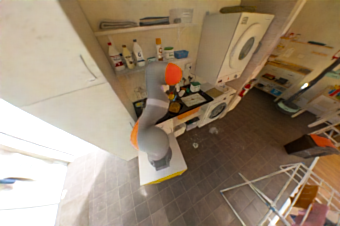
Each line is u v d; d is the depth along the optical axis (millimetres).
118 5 635
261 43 925
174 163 724
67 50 363
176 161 734
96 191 1301
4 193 782
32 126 1178
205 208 1131
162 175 671
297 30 1826
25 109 423
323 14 1439
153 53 995
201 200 1188
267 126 1920
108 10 630
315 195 525
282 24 798
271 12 825
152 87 446
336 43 1448
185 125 1740
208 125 2025
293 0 675
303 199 549
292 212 1022
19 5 233
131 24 614
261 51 1029
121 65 825
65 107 513
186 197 1219
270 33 899
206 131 1923
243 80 1348
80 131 678
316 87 1904
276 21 824
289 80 2279
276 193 1169
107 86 546
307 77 1975
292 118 2027
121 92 868
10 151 957
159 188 1303
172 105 1120
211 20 895
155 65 440
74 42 357
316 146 1131
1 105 925
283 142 1653
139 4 680
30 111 440
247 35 798
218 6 934
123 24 594
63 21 305
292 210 1035
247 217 1043
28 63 329
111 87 574
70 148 1635
